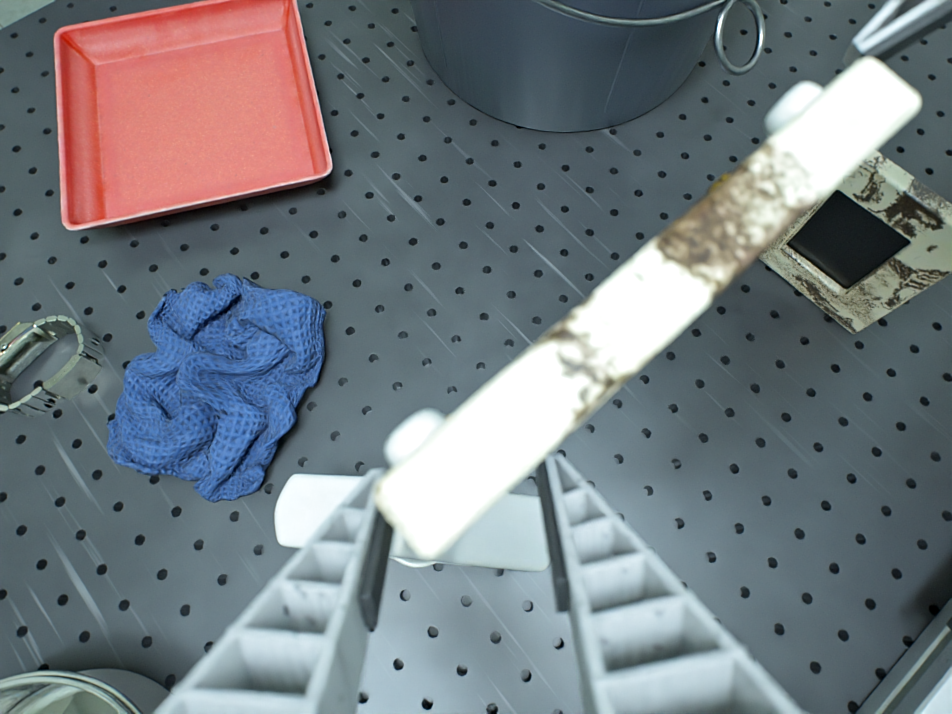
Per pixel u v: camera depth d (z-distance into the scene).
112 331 0.410
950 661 0.311
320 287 0.421
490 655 0.344
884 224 0.342
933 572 0.359
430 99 0.476
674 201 0.444
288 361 0.390
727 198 0.085
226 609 0.352
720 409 0.392
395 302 0.417
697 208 0.084
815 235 0.384
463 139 0.463
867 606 0.359
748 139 0.463
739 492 0.374
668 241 0.083
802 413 0.391
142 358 0.382
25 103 0.474
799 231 0.391
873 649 0.345
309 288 0.421
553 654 0.344
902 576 0.358
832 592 0.355
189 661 0.343
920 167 0.454
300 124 0.457
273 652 0.080
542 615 0.350
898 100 0.090
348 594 0.086
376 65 0.487
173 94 0.466
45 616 0.351
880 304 0.374
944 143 0.461
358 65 0.487
